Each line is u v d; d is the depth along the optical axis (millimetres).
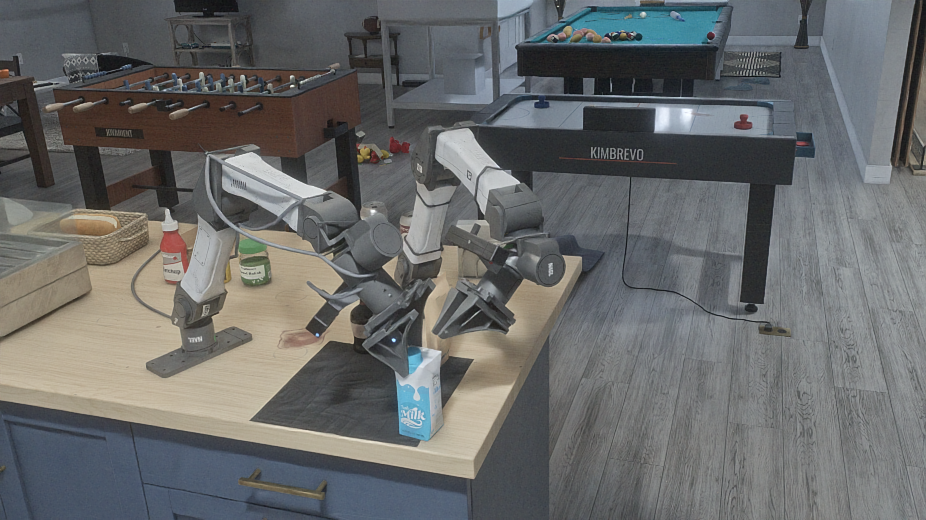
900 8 5114
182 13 9824
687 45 5935
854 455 2833
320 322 1300
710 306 3914
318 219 1287
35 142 5947
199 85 4719
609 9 8373
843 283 4095
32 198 5860
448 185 1602
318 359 1643
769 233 3685
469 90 7429
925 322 3693
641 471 2792
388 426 1419
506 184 1403
